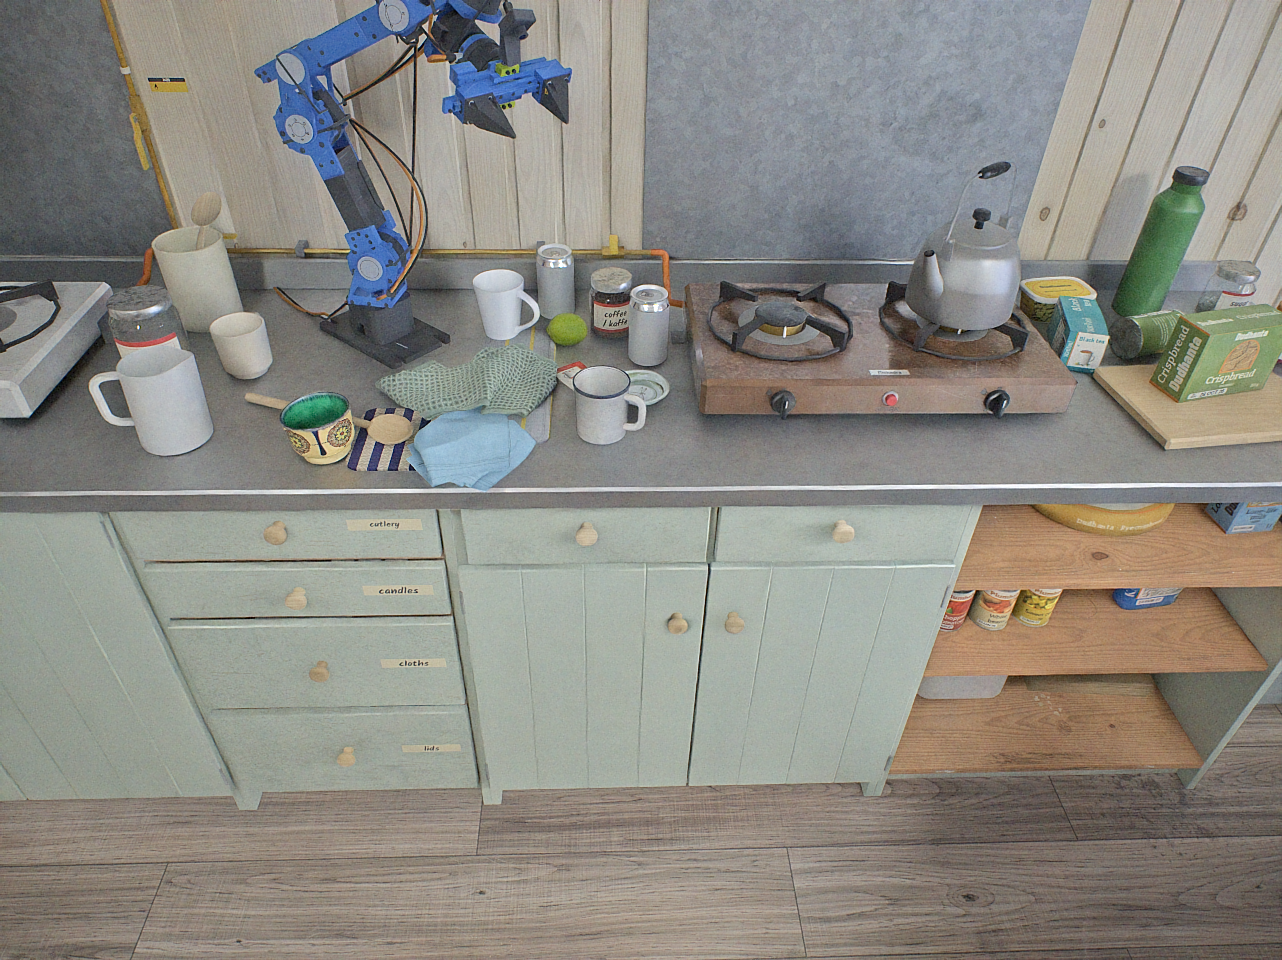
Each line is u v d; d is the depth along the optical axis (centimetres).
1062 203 165.6
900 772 181.4
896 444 133.4
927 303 139.1
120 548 133.9
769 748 171.3
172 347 126.1
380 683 154.6
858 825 181.5
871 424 137.3
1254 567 152.9
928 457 131.0
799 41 145.2
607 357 151.3
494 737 165.7
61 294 148.6
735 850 176.7
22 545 131.5
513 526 132.8
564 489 123.7
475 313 162.5
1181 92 153.1
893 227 166.1
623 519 132.7
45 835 176.2
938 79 149.8
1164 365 141.5
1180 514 163.6
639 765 173.2
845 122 153.7
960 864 175.4
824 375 133.6
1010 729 188.9
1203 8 144.8
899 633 151.4
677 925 165.0
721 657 153.6
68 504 121.8
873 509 133.3
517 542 134.8
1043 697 195.7
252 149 153.3
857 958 161.1
